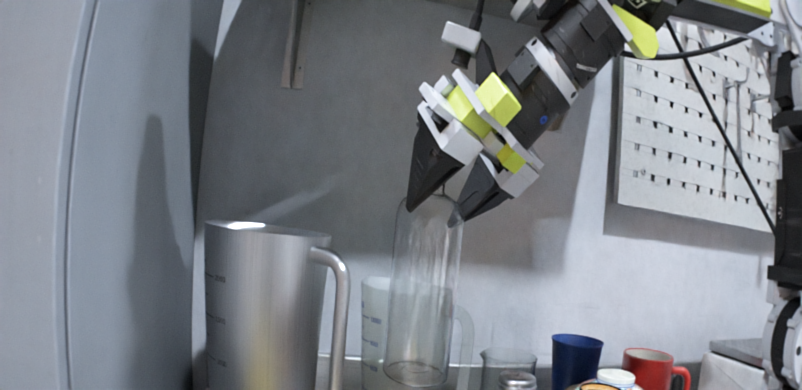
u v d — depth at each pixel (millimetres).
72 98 243
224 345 451
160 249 479
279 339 461
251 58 656
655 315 855
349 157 702
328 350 701
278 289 456
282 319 462
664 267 857
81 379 272
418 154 406
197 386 646
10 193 221
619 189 787
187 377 610
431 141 388
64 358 248
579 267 807
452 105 390
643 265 843
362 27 700
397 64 716
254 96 660
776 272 461
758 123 886
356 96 701
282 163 676
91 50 258
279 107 671
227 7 642
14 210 223
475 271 758
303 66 673
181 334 580
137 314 408
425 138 394
